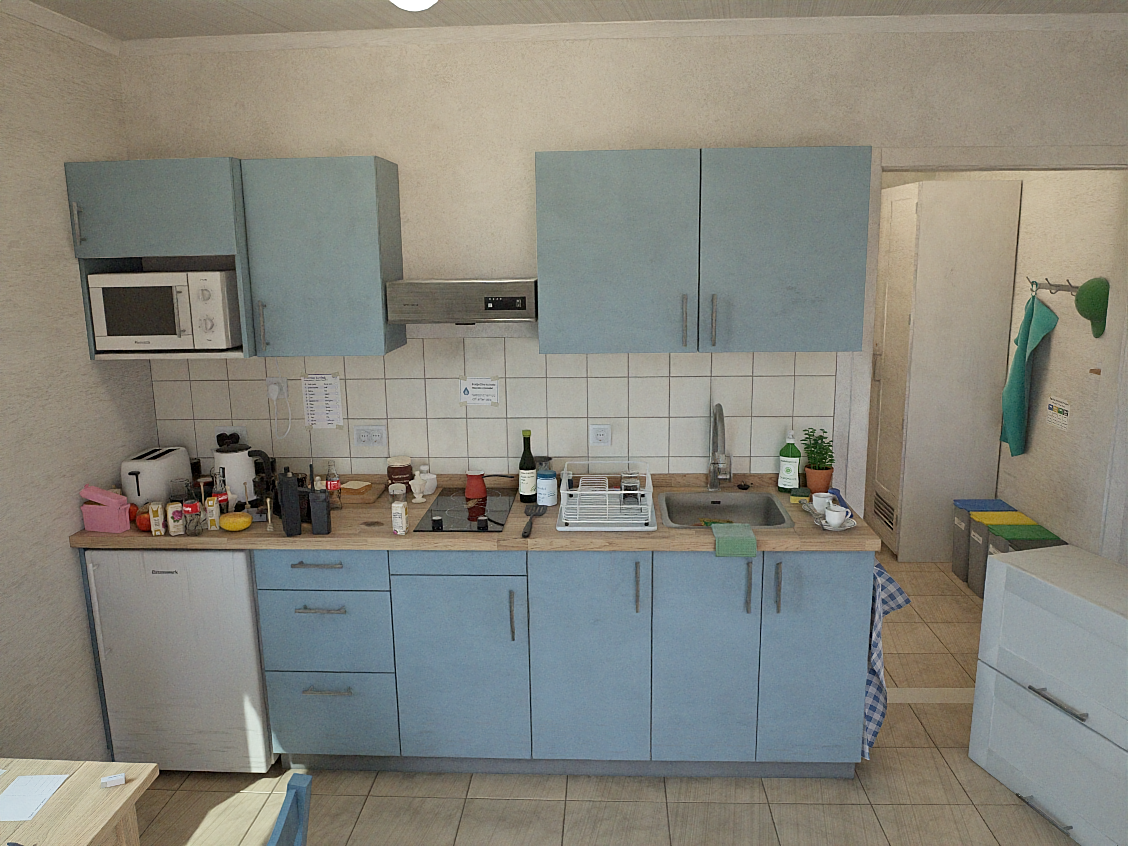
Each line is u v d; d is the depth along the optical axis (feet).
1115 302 10.276
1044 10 9.208
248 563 9.238
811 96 9.777
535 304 9.499
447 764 9.861
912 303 15.266
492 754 9.566
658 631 9.165
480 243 10.308
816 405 10.494
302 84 10.039
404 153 10.140
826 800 9.264
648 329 9.369
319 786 9.651
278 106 10.103
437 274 10.409
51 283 8.884
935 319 15.295
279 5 8.700
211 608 9.283
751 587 8.871
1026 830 8.688
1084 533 10.994
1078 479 13.056
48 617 8.806
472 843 8.684
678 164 9.003
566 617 9.186
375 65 9.954
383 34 9.786
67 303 9.154
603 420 10.669
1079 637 8.333
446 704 9.470
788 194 9.006
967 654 12.510
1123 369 10.180
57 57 8.949
